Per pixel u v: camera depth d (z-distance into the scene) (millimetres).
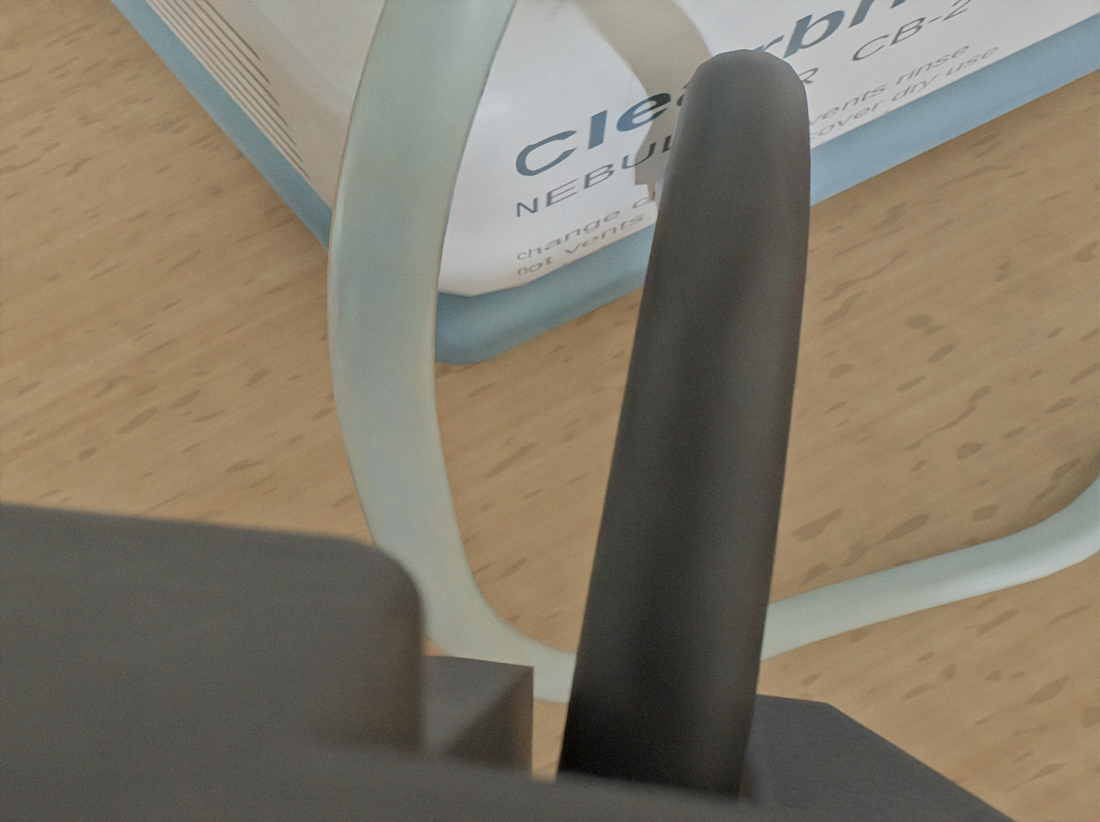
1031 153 204
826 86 153
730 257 68
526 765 67
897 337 193
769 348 65
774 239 69
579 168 141
